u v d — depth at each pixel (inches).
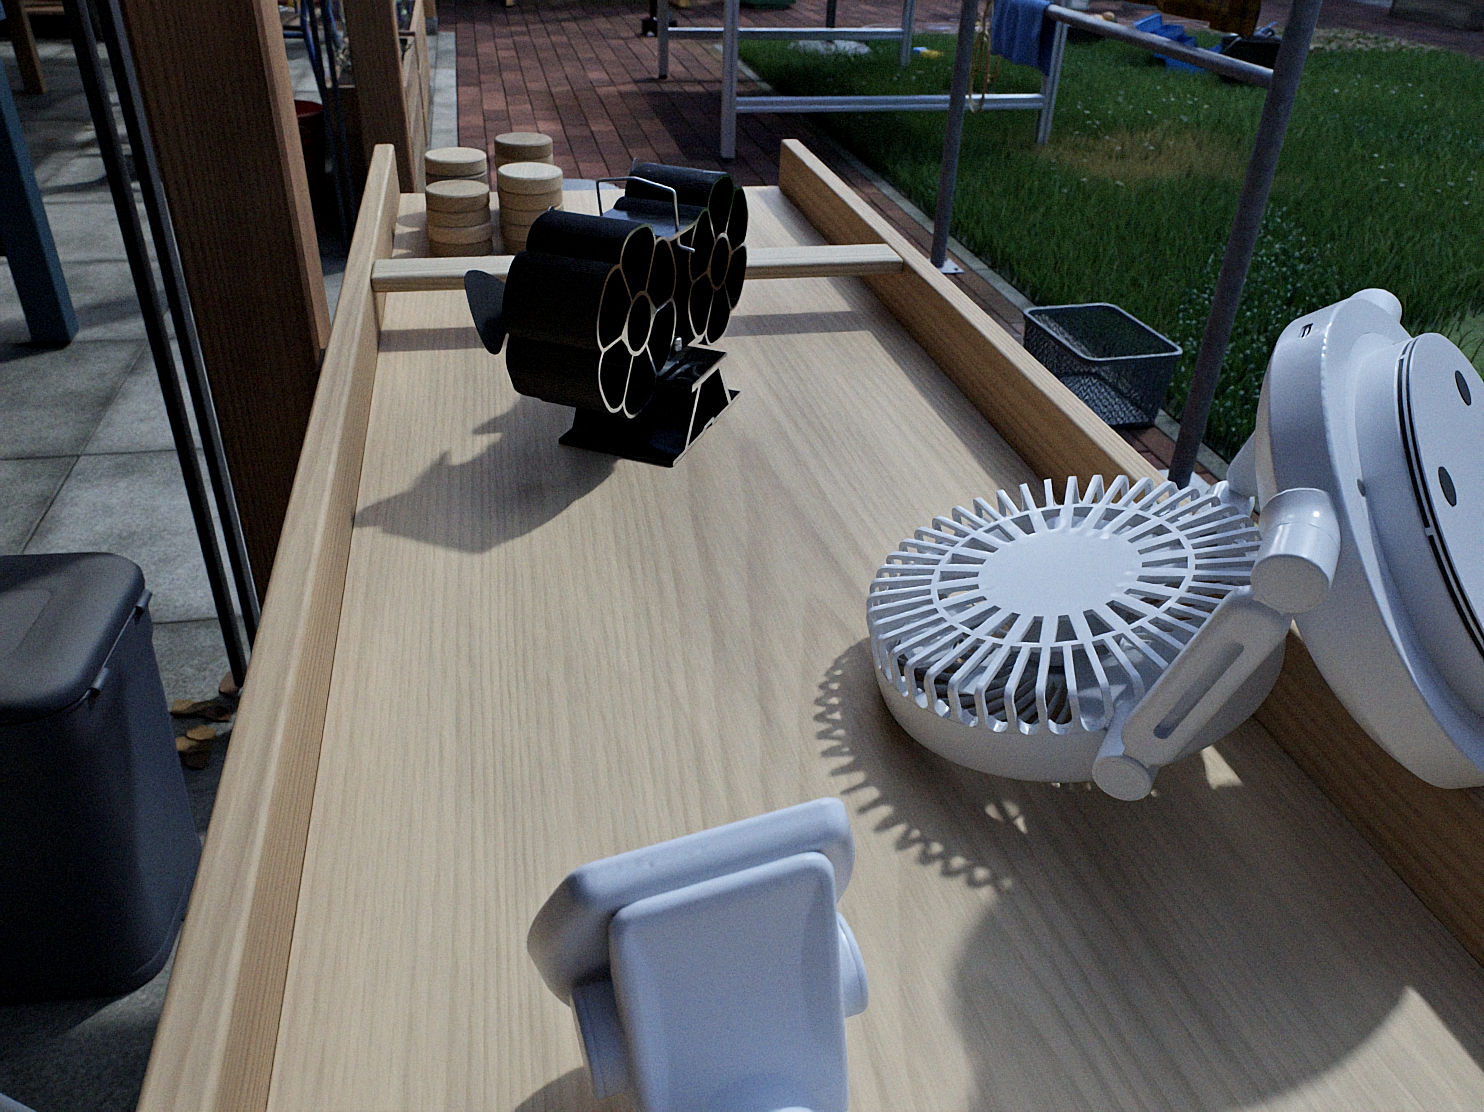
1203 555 17.47
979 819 16.84
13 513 79.88
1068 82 216.32
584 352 23.00
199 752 59.93
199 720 62.20
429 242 38.16
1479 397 15.41
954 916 15.31
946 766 17.78
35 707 39.48
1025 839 16.53
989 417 28.41
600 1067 9.98
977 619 19.15
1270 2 363.64
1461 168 165.27
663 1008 9.85
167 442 89.55
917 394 29.73
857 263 33.16
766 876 9.48
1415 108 206.01
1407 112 206.42
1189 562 17.32
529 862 15.89
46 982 46.80
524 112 196.81
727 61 163.61
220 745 60.57
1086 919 15.34
